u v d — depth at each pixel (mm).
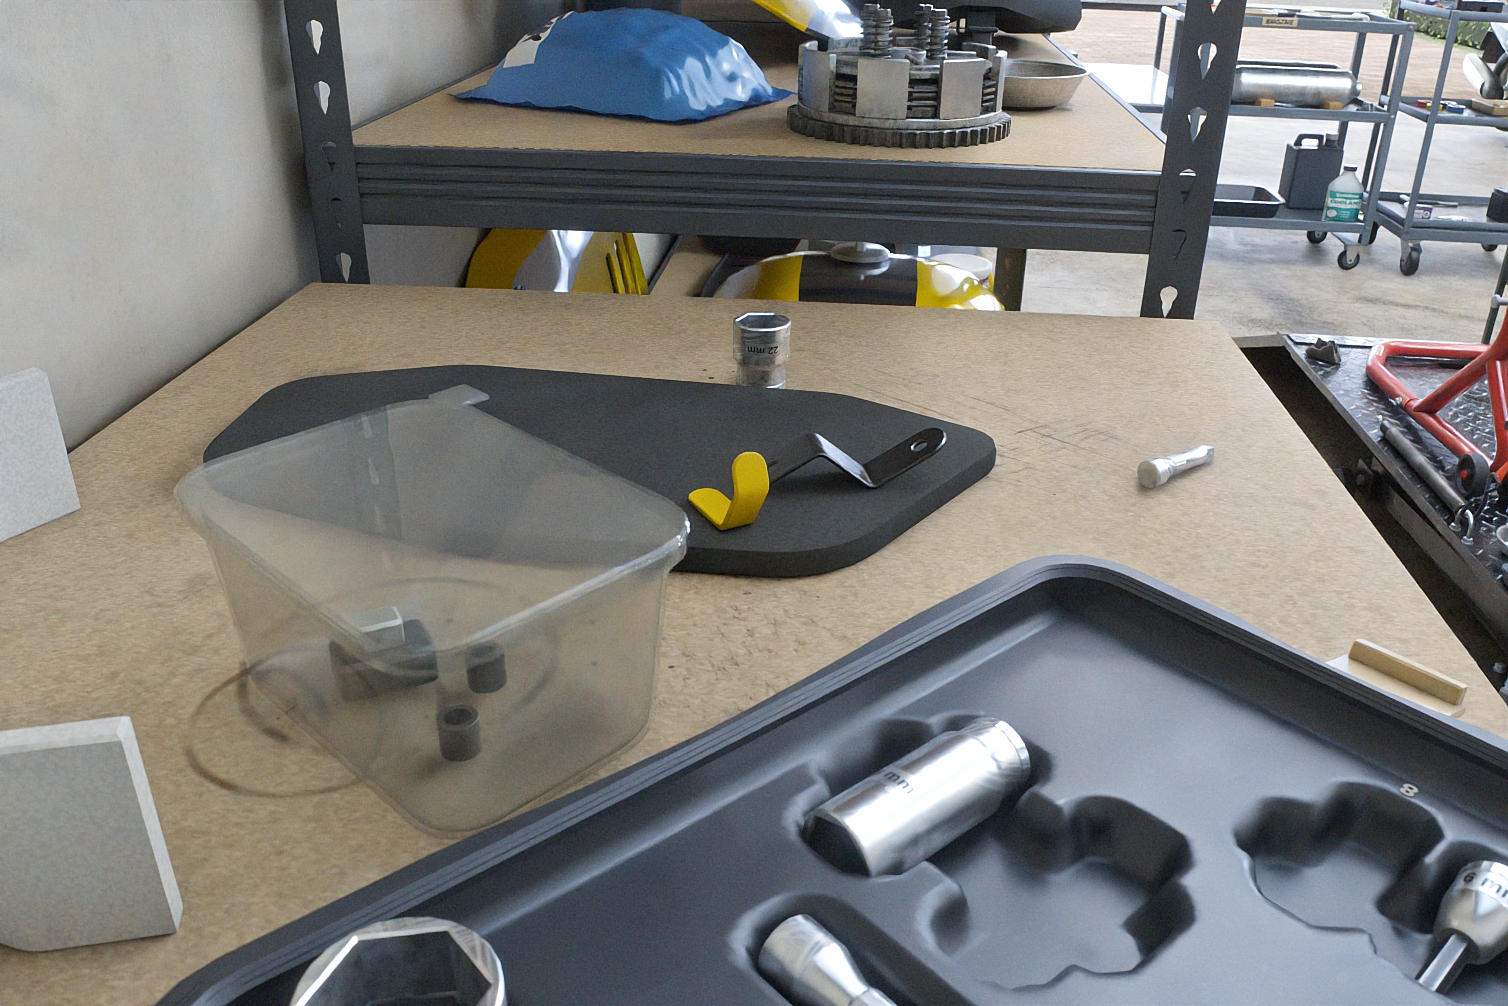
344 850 335
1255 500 538
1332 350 2660
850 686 335
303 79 779
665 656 423
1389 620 449
